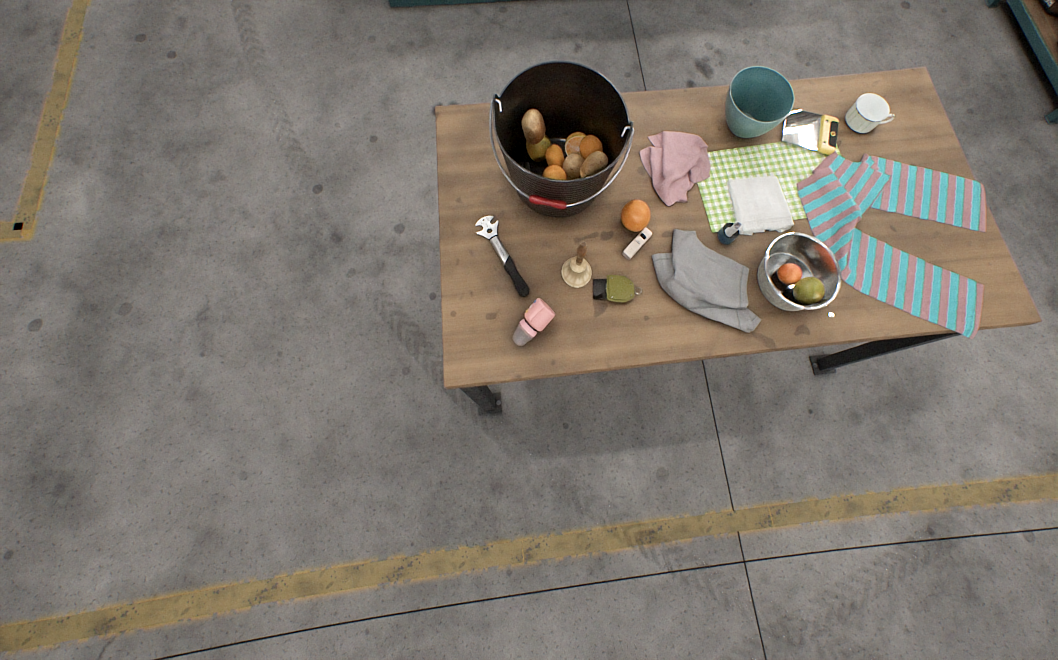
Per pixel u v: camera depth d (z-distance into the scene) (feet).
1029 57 7.955
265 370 5.943
